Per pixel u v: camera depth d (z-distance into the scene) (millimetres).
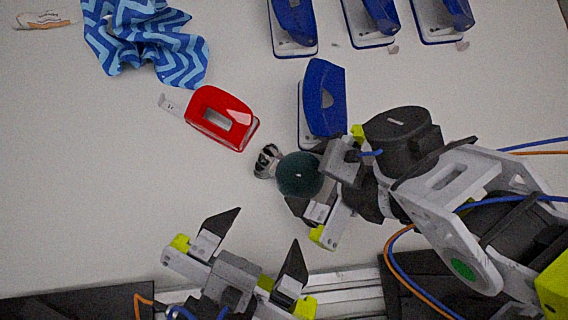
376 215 318
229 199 468
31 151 468
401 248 465
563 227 204
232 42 534
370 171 330
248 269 224
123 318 380
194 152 482
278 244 456
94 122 485
